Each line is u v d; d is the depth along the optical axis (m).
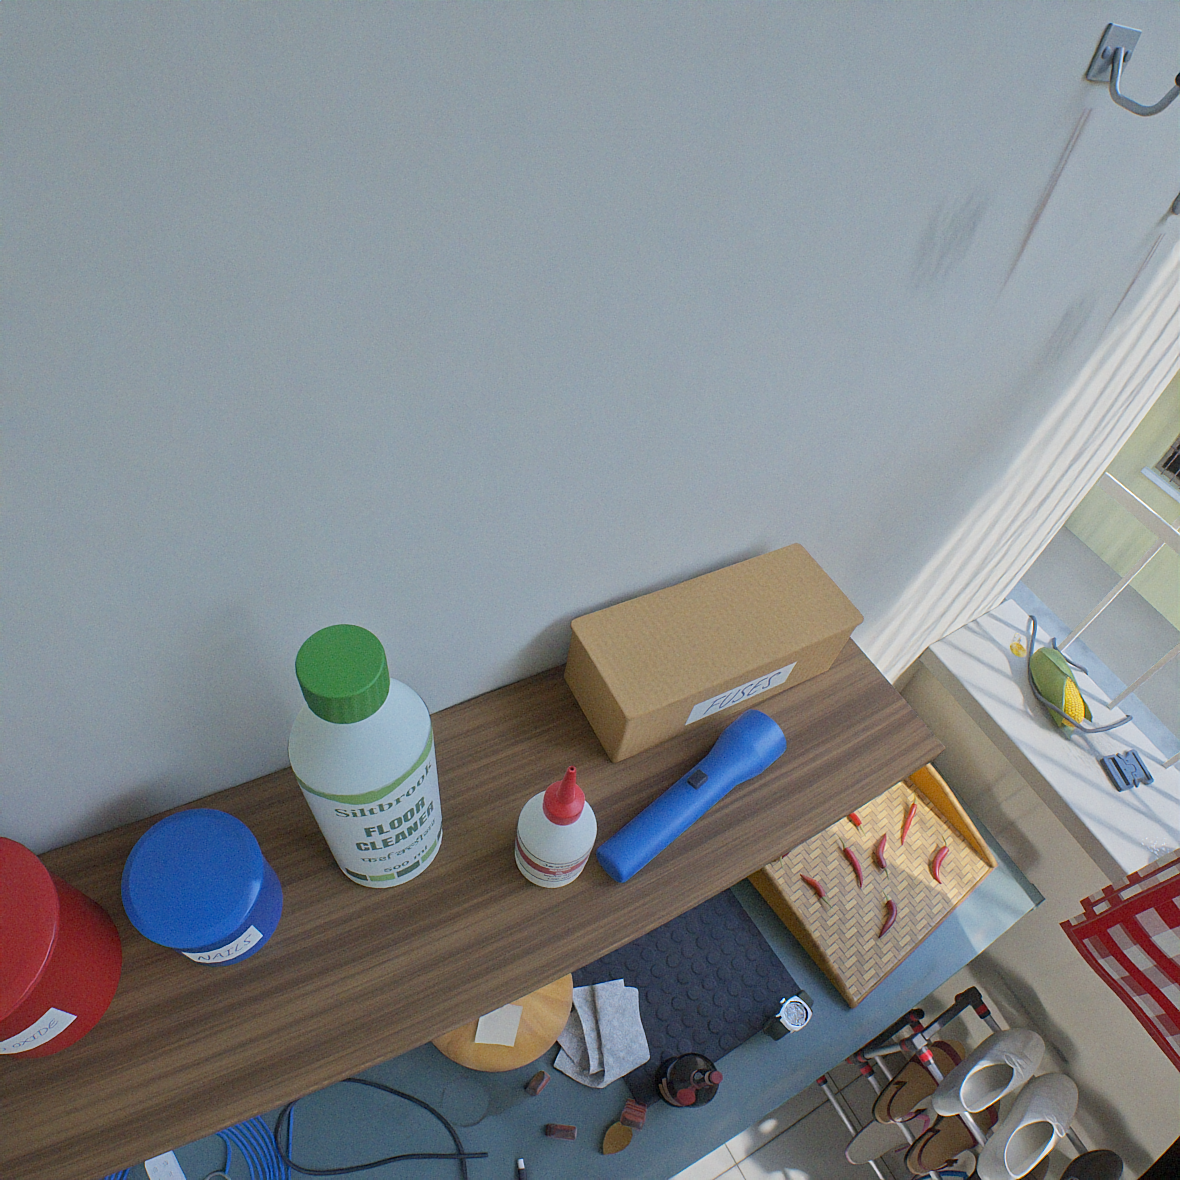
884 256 0.390
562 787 0.370
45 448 0.250
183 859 0.367
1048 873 1.045
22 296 0.210
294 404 0.291
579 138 0.262
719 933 0.942
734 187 0.310
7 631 0.298
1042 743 1.000
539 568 0.453
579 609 0.512
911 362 0.484
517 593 0.462
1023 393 0.613
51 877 0.335
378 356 0.293
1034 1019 1.130
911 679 1.234
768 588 0.526
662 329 0.355
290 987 0.389
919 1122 1.361
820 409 0.472
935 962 0.920
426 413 0.326
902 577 0.803
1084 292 0.535
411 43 0.211
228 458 0.294
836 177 0.331
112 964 0.371
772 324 0.389
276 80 0.202
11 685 0.320
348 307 0.271
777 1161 1.373
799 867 1.010
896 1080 1.228
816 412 0.472
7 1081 0.335
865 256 0.382
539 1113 0.787
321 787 0.318
